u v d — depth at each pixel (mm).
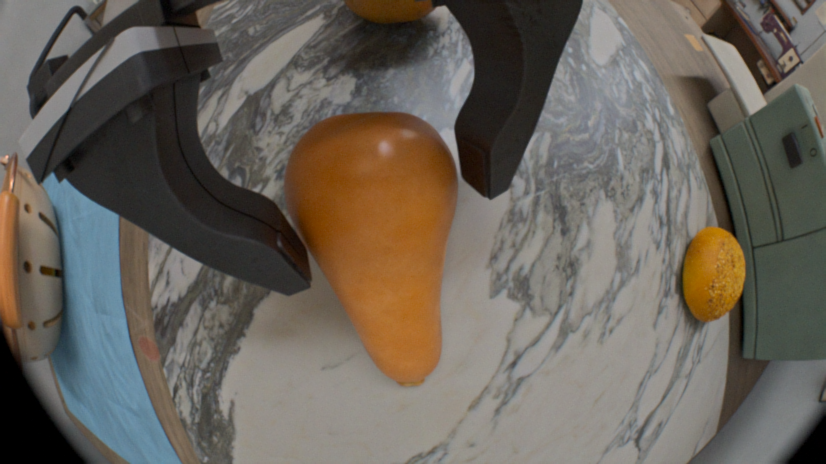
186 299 95
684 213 139
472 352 105
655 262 125
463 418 88
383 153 72
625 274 122
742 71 156
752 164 113
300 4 192
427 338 81
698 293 97
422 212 76
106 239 92
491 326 110
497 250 126
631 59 195
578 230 132
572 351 104
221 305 99
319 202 69
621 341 105
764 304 75
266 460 57
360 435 79
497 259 124
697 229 134
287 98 153
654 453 56
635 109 171
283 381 88
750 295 94
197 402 65
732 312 103
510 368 101
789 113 71
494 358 103
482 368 101
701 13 1175
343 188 68
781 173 82
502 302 116
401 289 76
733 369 76
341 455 71
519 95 71
